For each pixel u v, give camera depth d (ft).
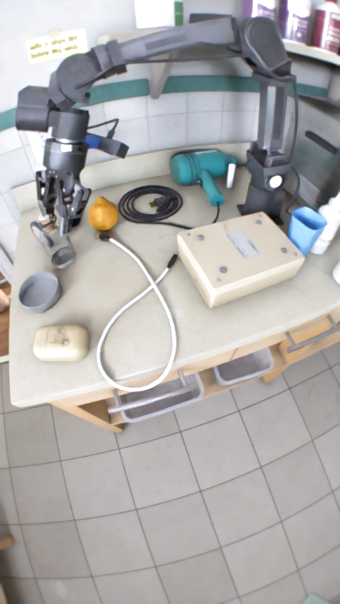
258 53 0.817
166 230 1.836
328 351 4.217
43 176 1.365
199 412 3.833
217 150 2.190
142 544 2.702
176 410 3.873
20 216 2.092
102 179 2.142
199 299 1.492
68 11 0.949
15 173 1.847
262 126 1.270
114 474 3.336
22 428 3.722
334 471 3.026
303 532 2.553
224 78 1.611
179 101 1.755
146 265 1.656
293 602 1.840
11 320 1.471
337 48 1.088
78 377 1.262
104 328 1.416
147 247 1.747
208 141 2.141
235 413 3.779
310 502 2.817
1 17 0.817
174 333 1.358
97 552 2.614
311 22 1.165
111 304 1.502
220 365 3.256
